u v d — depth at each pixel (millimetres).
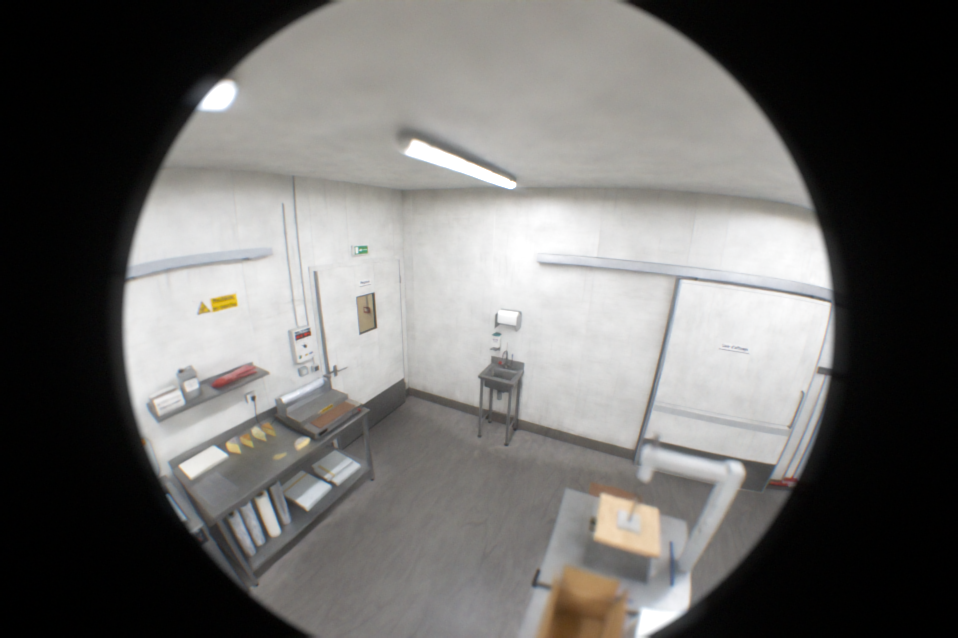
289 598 1885
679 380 2998
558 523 1794
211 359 2163
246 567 1830
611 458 3570
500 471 3355
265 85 774
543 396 3816
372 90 892
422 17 526
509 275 3581
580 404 3636
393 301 4003
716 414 2915
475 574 2248
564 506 1918
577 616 1260
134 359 1627
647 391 3264
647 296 3023
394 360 4221
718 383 2839
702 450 3060
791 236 2325
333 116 1117
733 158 1324
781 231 2358
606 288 3172
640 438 3416
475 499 2979
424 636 1774
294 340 2752
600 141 1371
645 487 3119
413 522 2690
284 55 617
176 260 1757
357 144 1572
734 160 1355
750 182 1782
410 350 4539
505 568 2303
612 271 3103
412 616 1907
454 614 1942
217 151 1470
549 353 3631
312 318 2994
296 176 2562
